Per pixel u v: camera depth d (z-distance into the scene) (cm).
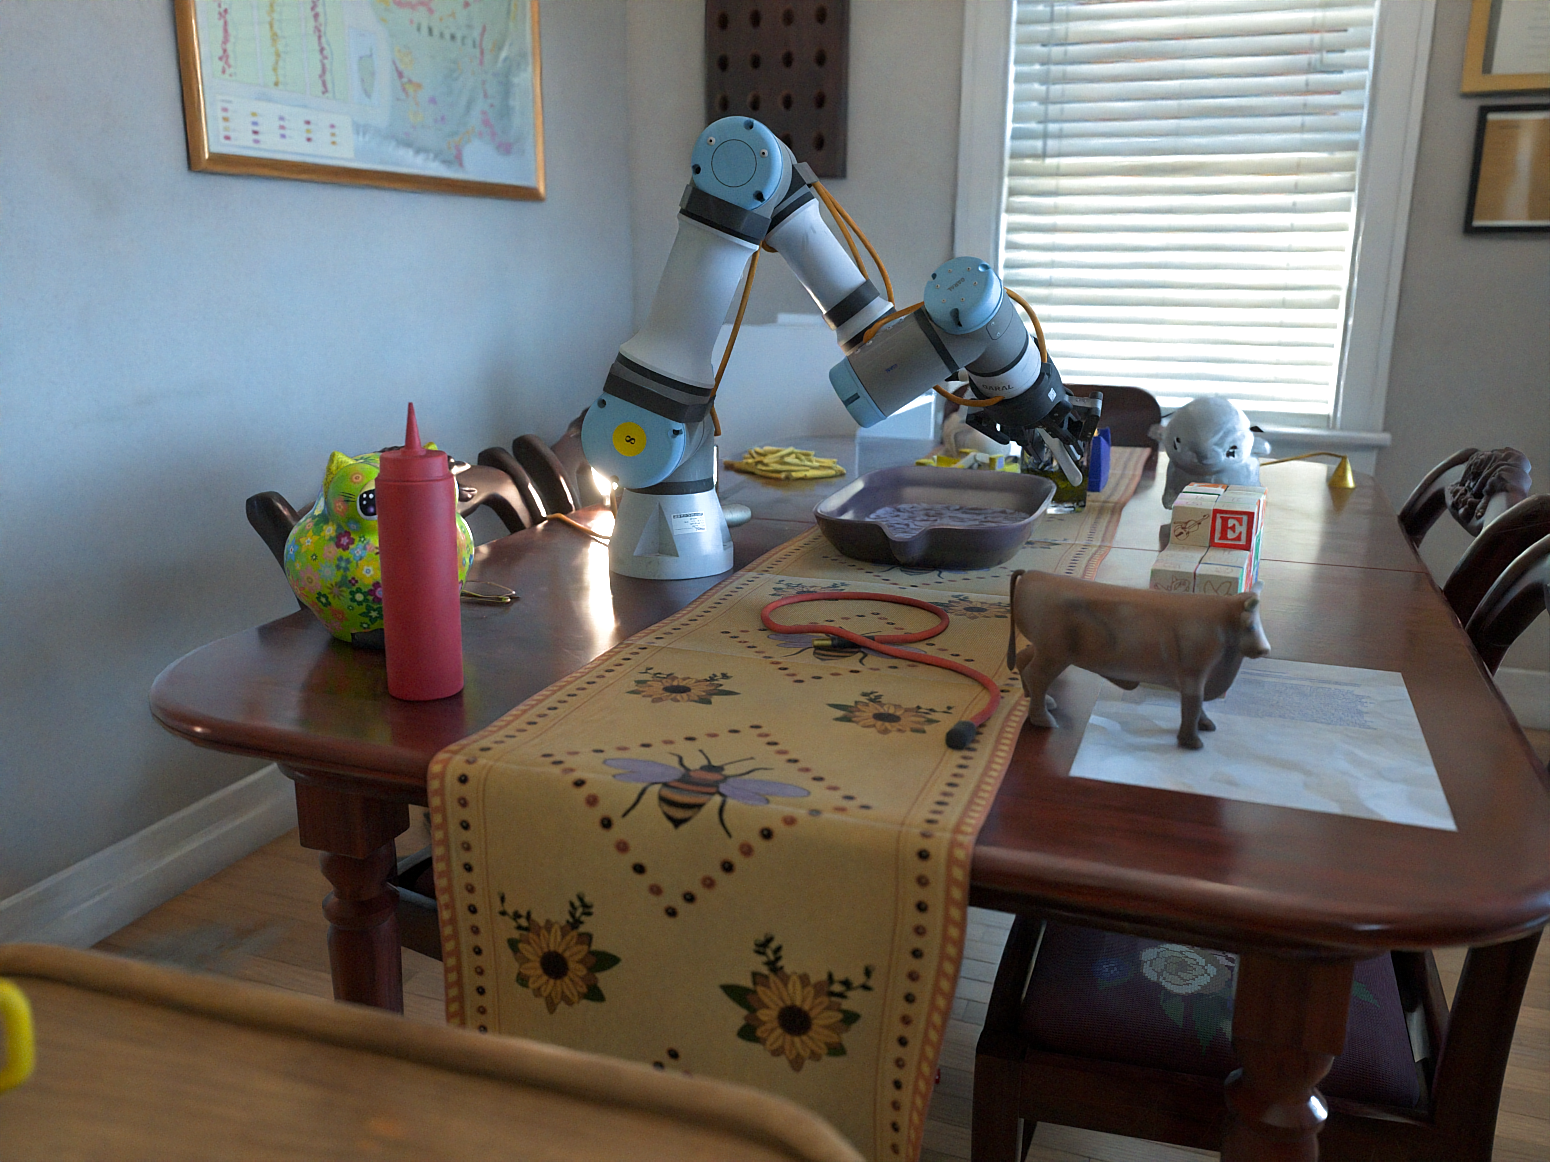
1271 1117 76.0
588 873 74.3
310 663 96.6
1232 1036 77.9
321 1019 49.7
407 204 260.7
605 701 88.3
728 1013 73.4
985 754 79.1
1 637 182.9
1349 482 177.2
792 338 246.6
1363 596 118.6
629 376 108.6
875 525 124.0
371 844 97.3
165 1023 50.8
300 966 194.8
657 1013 75.4
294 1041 49.7
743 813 70.6
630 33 341.7
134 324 199.6
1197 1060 101.7
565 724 83.8
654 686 91.6
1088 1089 101.1
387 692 90.2
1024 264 321.5
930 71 316.7
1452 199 283.6
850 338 115.9
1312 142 293.4
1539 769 78.2
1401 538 144.2
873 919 68.7
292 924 207.0
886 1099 72.2
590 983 76.3
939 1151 155.3
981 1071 103.2
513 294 301.4
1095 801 72.8
